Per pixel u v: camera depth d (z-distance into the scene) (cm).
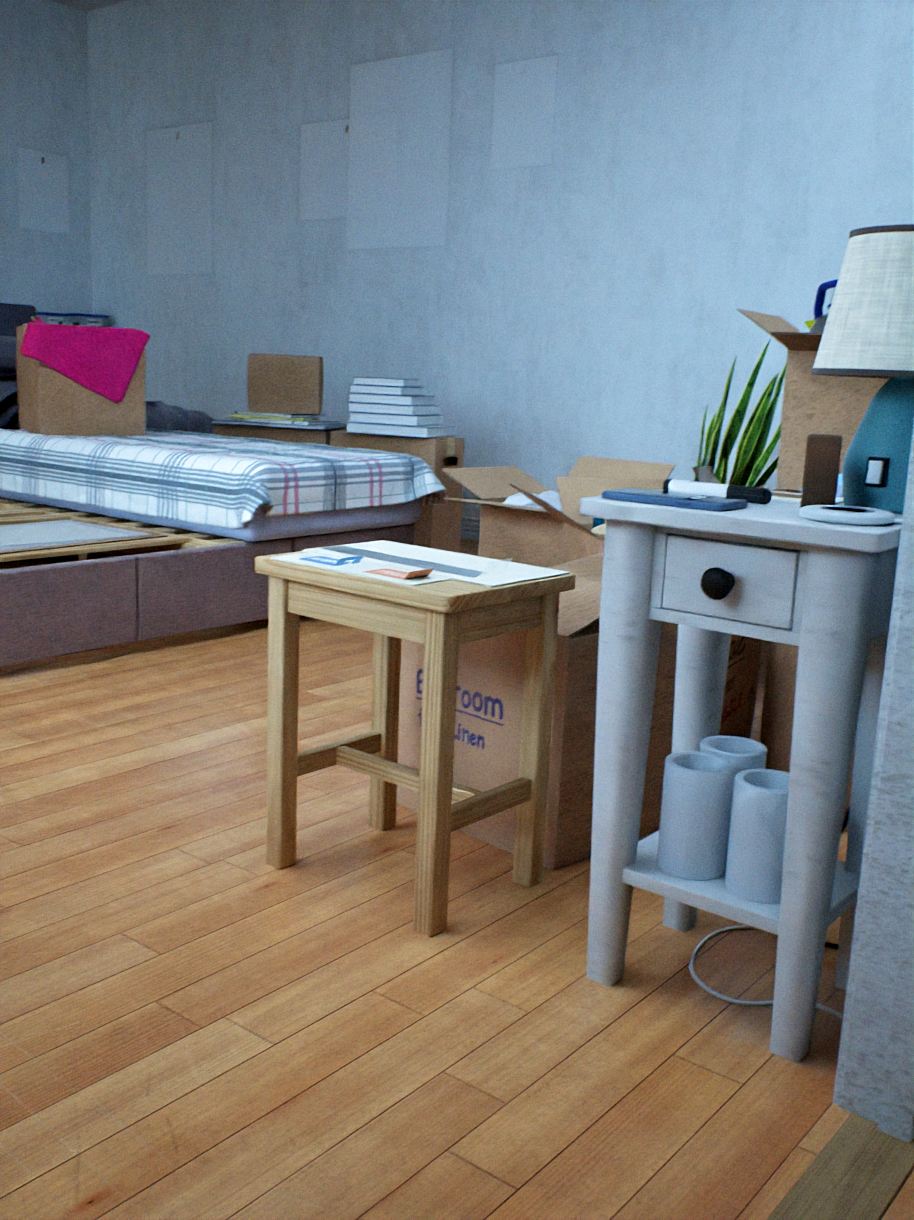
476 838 183.5
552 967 144.5
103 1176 104.3
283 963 142.7
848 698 117.8
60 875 164.2
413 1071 121.8
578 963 145.7
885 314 120.5
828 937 155.5
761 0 402.1
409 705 190.9
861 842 137.9
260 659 288.7
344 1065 122.4
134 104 611.6
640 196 439.9
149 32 597.0
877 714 134.3
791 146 402.4
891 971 113.3
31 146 613.0
